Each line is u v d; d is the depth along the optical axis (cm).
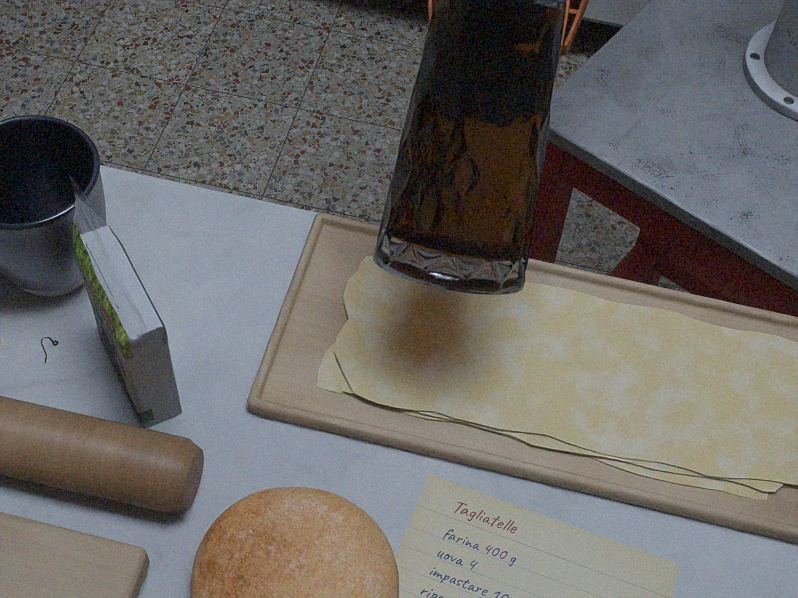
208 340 71.7
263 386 69.1
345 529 60.8
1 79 198.8
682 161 94.7
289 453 67.6
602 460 67.4
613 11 193.2
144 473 62.2
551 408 68.7
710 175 94.0
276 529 60.3
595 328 72.1
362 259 75.0
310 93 200.1
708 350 71.5
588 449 67.4
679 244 95.2
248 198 78.3
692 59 101.5
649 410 69.0
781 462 67.4
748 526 65.4
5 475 64.6
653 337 71.9
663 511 66.5
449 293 73.1
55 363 70.3
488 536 65.1
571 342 71.5
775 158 95.3
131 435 63.3
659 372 70.5
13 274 68.9
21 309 72.4
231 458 67.2
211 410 68.9
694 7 105.4
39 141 70.3
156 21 208.6
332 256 75.1
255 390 68.5
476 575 63.7
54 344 71.0
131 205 77.5
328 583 58.8
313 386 69.5
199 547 61.4
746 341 72.1
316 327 71.9
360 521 61.5
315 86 201.2
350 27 209.9
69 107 195.8
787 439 68.3
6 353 70.6
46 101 196.4
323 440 68.1
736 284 93.8
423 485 66.8
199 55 204.2
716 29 103.9
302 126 195.7
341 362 69.9
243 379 70.3
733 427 68.5
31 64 201.2
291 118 196.6
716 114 97.9
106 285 62.1
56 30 206.2
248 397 68.3
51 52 203.0
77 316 72.3
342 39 208.1
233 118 196.0
